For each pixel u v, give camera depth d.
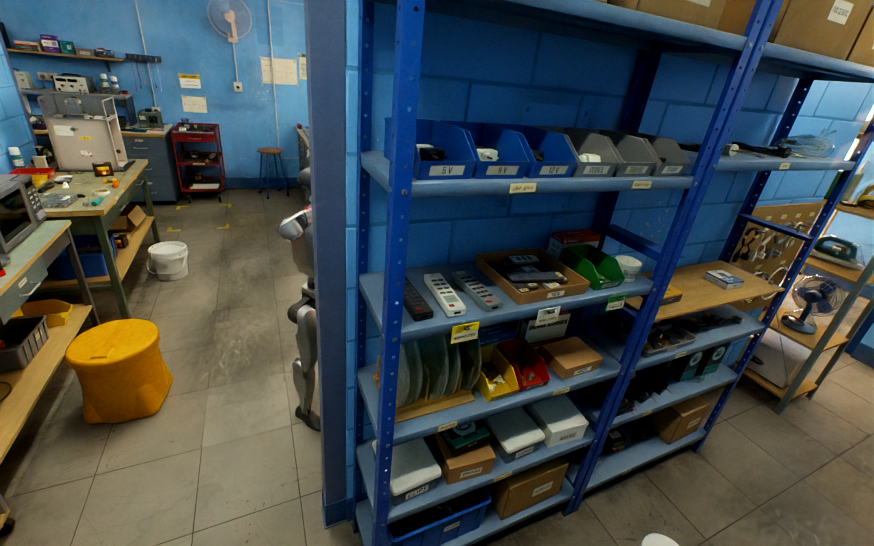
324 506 1.567
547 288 1.130
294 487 1.733
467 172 0.808
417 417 1.109
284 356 2.473
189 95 4.691
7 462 1.702
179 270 3.128
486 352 1.319
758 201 1.896
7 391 1.784
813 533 1.786
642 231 1.618
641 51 1.226
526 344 1.365
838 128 1.909
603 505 1.803
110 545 1.466
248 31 4.497
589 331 1.592
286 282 3.274
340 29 0.869
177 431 1.922
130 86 4.433
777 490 1.968
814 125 1.812
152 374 1.960
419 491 1.242
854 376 2.900
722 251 1.910
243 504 1.646
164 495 1.646
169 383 2.145
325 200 1.021
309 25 0.844
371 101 0.932
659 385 1.764
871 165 4.060
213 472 1.756
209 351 2.445
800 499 1.935
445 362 1.295
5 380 1.838
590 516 1.751
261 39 4.747
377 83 0.941
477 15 0.946
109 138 2.883
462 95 1.043
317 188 0.999
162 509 1.596
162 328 2.595
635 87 1.246
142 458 1.781
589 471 1.649
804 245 1.641
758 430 2.319
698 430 2.088
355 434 1.357
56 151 2.792
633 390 1.732
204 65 4.628
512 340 1.360
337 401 1.336
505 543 1.613
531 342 1.442
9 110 2.729
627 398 1.644
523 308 1.039
